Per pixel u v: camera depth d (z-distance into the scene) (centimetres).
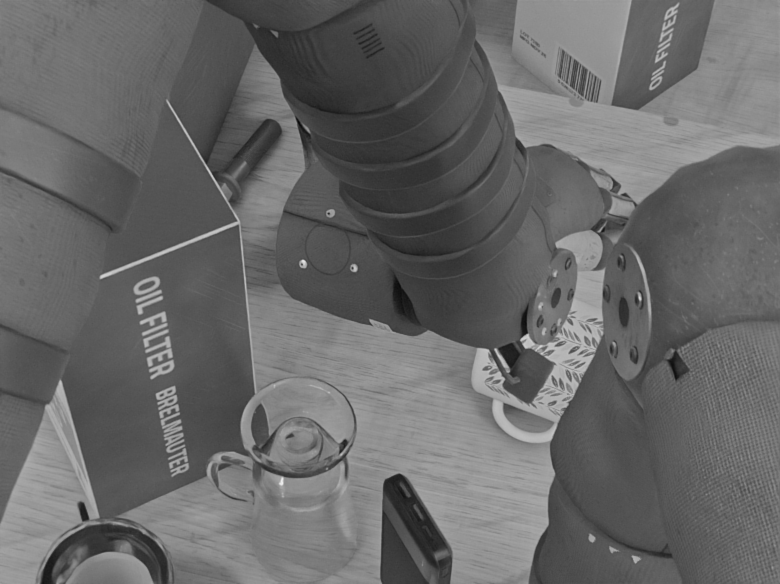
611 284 49.9
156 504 112.8
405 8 54.7
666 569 57.5
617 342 49.7
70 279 41.6
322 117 58.5
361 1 53.5
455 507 113.0
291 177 130.0
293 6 51.2
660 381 46.7
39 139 39.7
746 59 151.8
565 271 73.7
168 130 97.1
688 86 149.6
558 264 72.7
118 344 96.5
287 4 51.1
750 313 45.2
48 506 112.5
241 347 103.4
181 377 102.6
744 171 47.3
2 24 39.2
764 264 45.2
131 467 108.0
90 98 40.6
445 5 56.9
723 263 45.7
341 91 57.2
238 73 134.7
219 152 131.4
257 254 125.5
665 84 148.1
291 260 76.1
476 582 109.7
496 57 151.3
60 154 40.0
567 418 58.5
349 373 119.3
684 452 45.2
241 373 105.8
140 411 103.3
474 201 63.9
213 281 96.4
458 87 59.4
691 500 44.7
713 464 44.1
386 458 115.2
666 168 131.4
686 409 45.7
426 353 120.4
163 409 104.5
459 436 116.3
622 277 48.9
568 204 89.2
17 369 40.4
